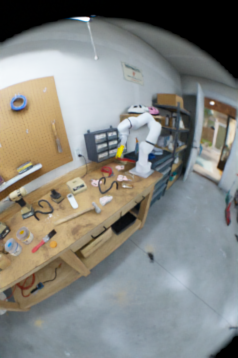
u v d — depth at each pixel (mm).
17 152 612
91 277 1185
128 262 1253
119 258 1311
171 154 1251
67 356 427
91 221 663
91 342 595
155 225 1557
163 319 652
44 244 585
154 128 588
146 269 1142
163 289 914
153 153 1221
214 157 3534
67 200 837
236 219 1111
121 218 1497
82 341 606
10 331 540
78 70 446
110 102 808
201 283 772
